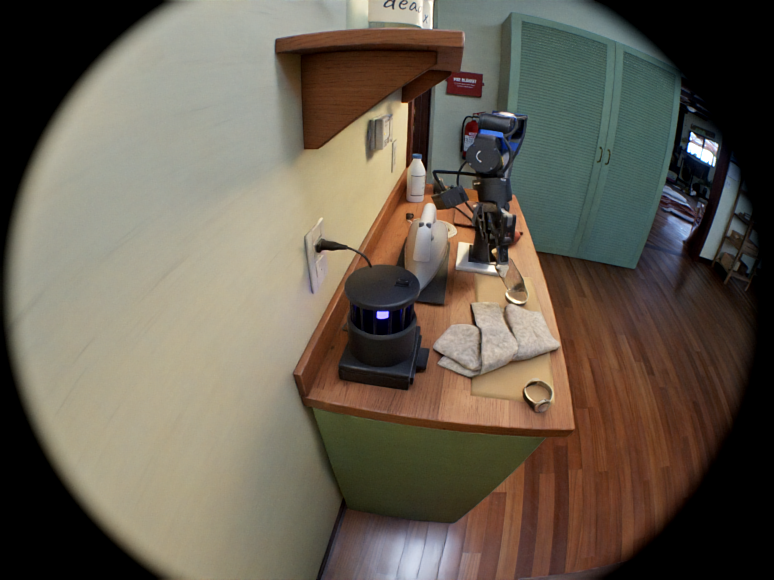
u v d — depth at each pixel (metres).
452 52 0.307
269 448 0.450
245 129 0.288
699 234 2.695
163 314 0.229
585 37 1.467
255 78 0.272
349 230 0.729
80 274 0.142
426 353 0.614
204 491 0.278
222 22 0.186
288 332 0.489
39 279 0.109
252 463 0.395
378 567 0.895
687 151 6.572
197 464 0.272
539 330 0.685
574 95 1.820
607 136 1.936
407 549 0.963
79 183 0.127
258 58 0.262
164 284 0.227
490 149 0.517
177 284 0.243
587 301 2.194
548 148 2.164
